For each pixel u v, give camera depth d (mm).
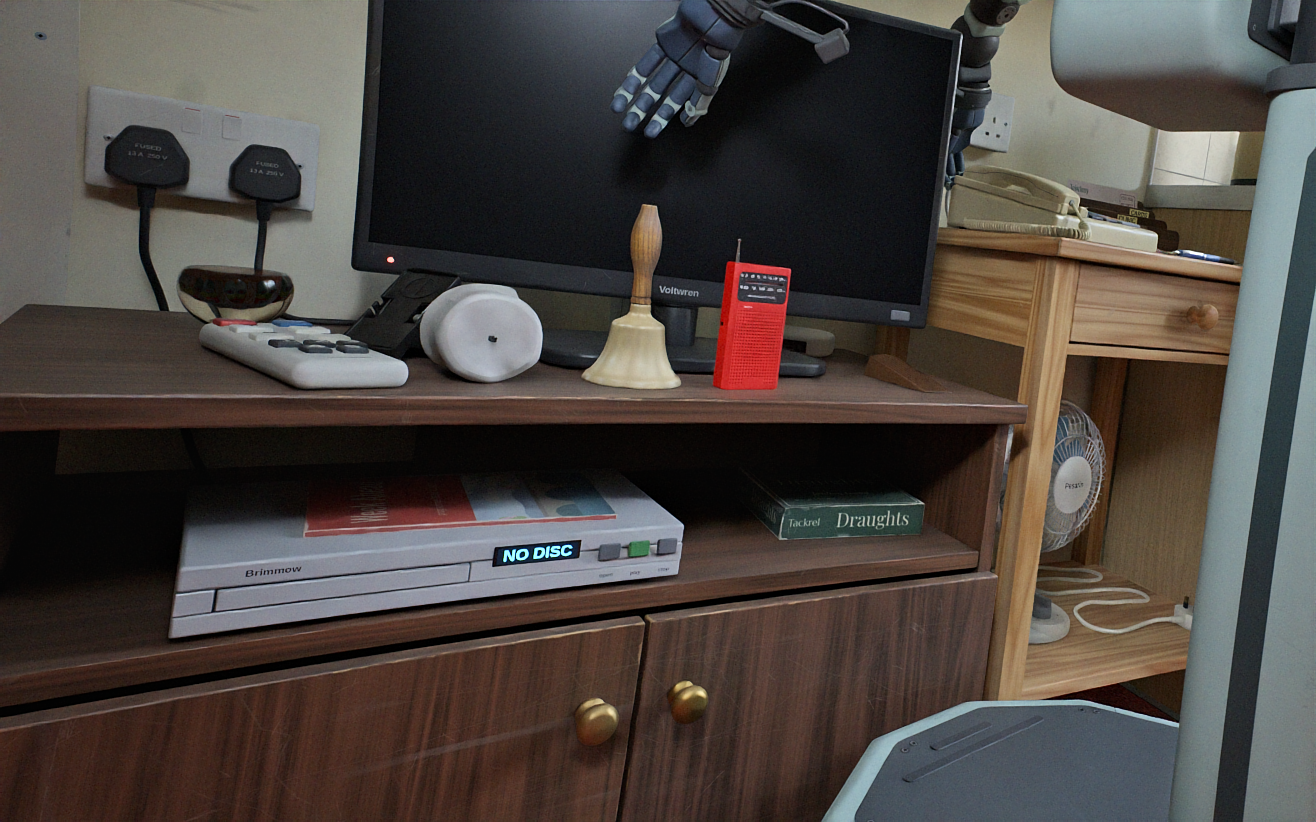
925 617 1002
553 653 782
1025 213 1170
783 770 924
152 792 657
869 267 1080
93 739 637
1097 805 847
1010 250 1143
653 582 854
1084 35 713
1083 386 1708
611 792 827
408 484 871
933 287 1304
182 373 690
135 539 848
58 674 639
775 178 1033
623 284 992
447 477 903
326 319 981
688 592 863
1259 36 681
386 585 730
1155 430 1684
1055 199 1149
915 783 840
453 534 770
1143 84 717
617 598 826
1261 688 626
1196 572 1596
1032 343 1118
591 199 973
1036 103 1559
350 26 1021
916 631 997
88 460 958
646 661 829
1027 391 1119
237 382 679
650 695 835
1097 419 1674
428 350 795
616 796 830
